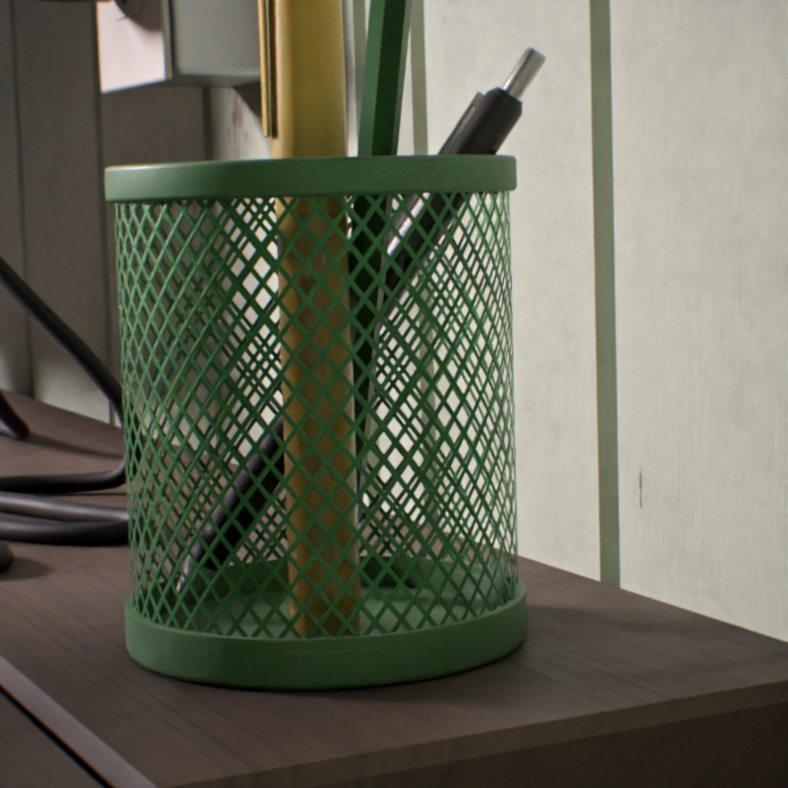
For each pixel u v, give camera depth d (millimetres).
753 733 336
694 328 431
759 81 403
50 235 919
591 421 475
